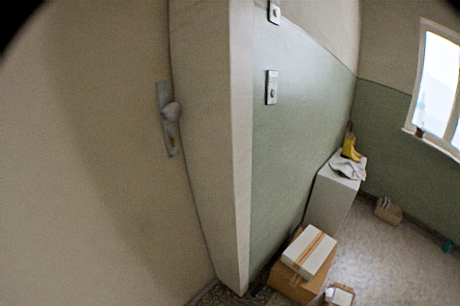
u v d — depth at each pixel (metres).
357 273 1.084
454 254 0.998
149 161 0.437
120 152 0.354
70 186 0.271
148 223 0.522
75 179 0.278
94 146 0.290
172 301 0.819
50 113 0.165
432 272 0.935
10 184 0.126
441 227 1.151
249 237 0.657
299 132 0.614
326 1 0.311
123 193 0.408
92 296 0.399
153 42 0.259
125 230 0.455
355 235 1.368
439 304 0.686
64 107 0.187
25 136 0.132
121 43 0.205
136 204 0.458
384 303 0.861
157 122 0.399
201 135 0.410
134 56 0.250
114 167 0.357
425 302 0.756
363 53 0.958
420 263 1.041
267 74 0.330
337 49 0.573
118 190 0.392
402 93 0.938
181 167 0.540
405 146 1.183
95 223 0.362
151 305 0.686
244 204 0.514
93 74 0.202
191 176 0.562
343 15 0.457
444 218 1.094
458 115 0.621
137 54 0.252
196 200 0.636
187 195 0.616
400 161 1.294
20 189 0.154
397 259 1.123
